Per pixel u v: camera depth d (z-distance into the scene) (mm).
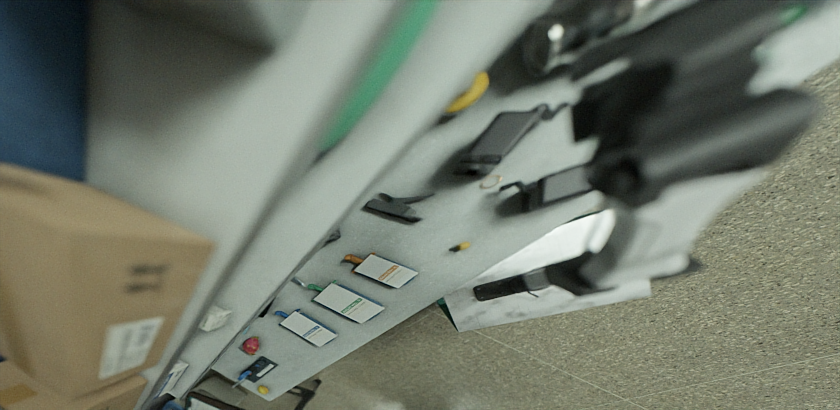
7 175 223
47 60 235
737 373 1053
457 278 687
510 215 575
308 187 439
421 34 278
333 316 914
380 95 322
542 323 1241
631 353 1161
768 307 926
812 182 763
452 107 494
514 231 587
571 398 1372
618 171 236
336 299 849
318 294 871
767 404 1066
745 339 992
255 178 245
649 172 221
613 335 1153
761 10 167
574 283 378
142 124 263
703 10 185
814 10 341
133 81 243
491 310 740
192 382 985
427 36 298
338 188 421
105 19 224
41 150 286
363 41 165
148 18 211
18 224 183
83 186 307
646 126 219
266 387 1314
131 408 725
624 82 211
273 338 1100
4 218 187
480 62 290
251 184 250
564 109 467
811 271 847
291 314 961
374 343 1694
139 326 345
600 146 255
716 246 900
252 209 263
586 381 1298
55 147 292
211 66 211
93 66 251
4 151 267
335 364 1937
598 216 300
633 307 1075
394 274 729
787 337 945
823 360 940
